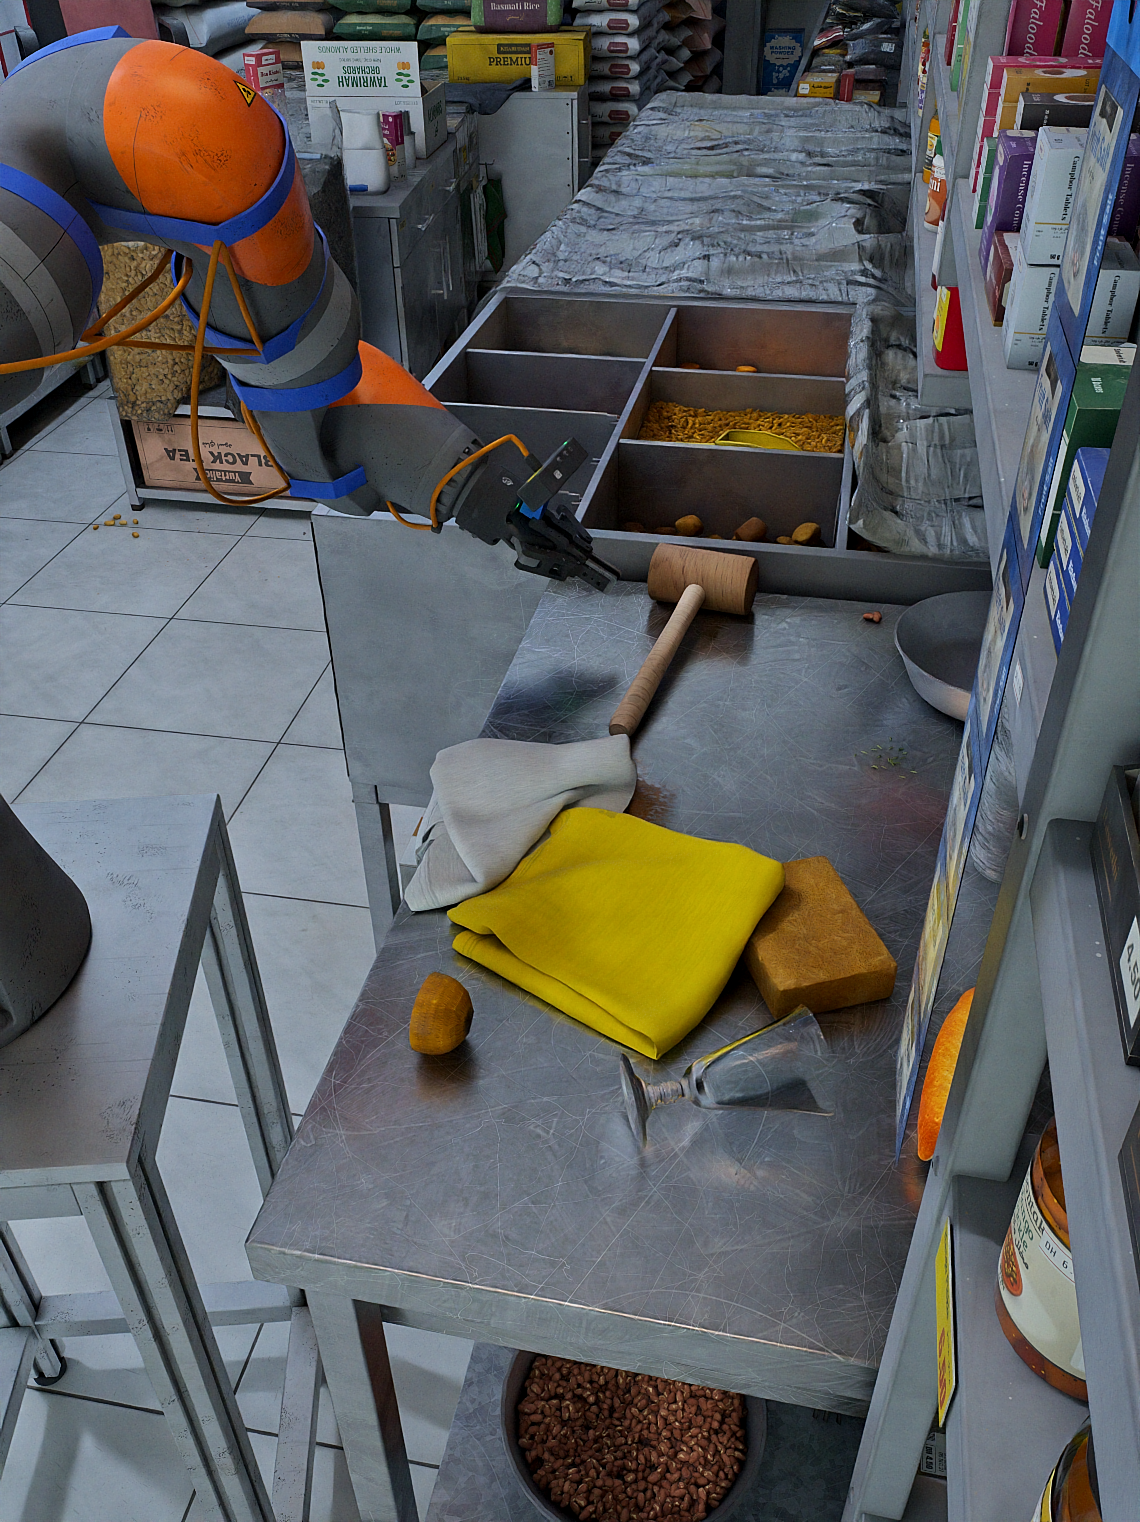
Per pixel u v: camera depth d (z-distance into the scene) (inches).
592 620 54.59
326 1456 59.17
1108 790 15.14
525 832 41.61
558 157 174.28
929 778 45.29
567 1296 29.62
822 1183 31.96
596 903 38.80
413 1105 34.11
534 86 170.40
